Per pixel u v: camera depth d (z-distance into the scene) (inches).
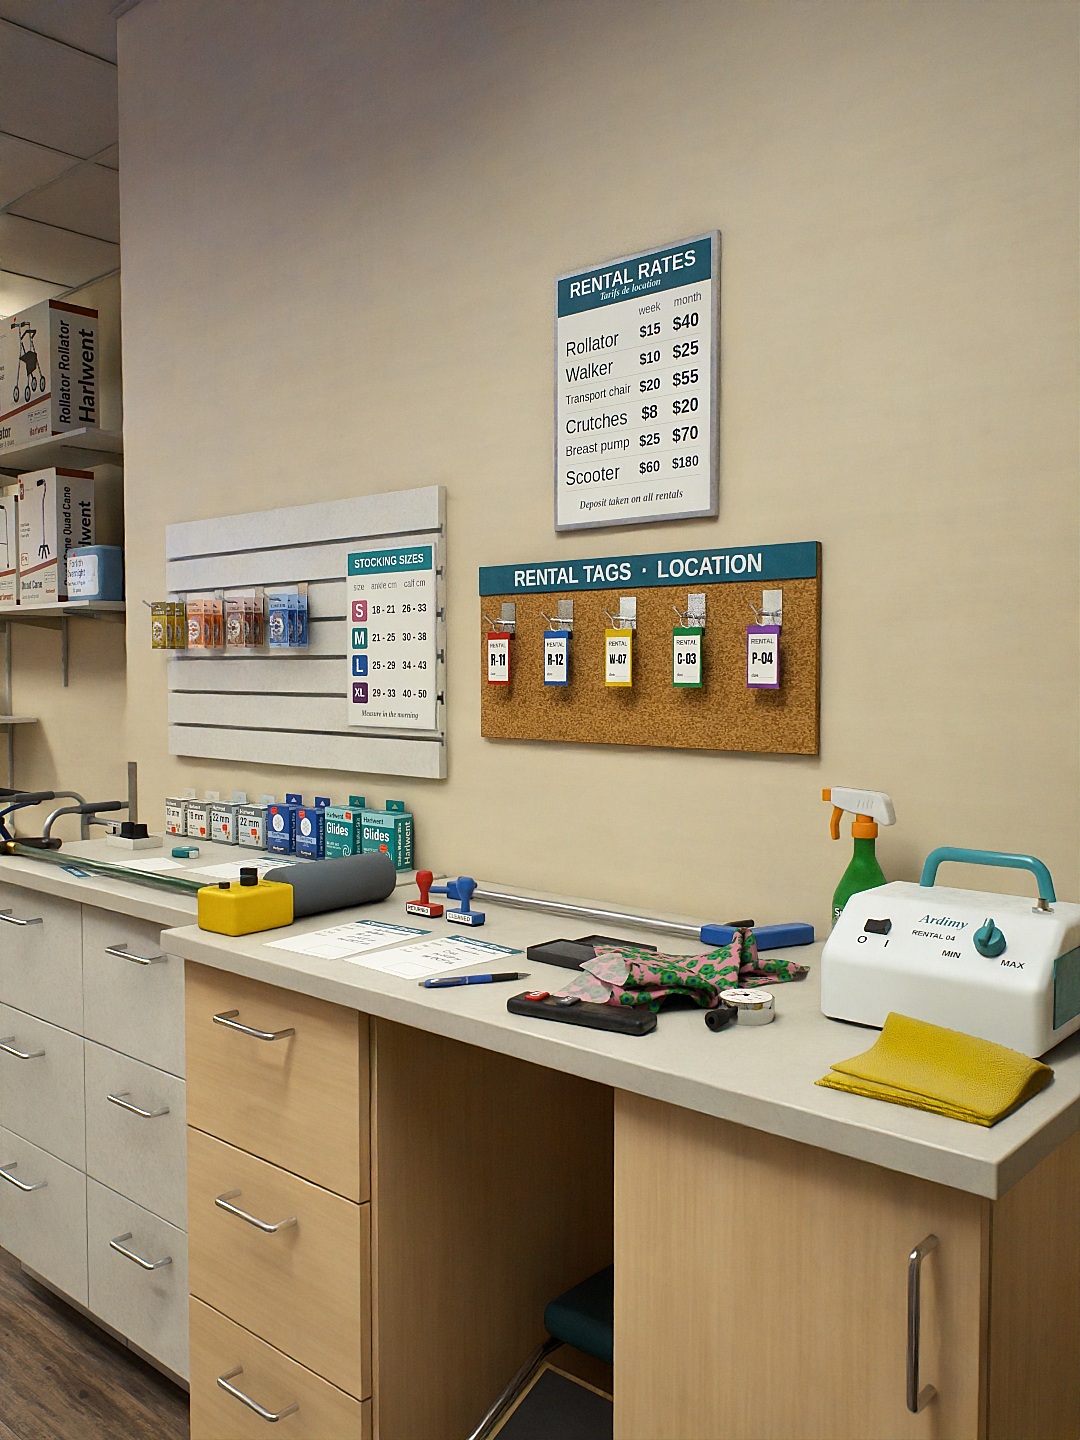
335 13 91.46
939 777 61.45
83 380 175.19
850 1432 40.95
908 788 62.59
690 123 70.27
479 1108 63.99
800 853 66.98
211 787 106.31
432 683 85.16
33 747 210.20
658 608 72.30
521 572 79.53
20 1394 82.40
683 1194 45.34
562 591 77.36
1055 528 57.20
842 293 64.17
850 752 64.74
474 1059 63.59
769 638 66.01
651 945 62.95
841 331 64.28
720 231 69.14
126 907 78.29
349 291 91.43
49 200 157.35
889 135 62.11
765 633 66.18
